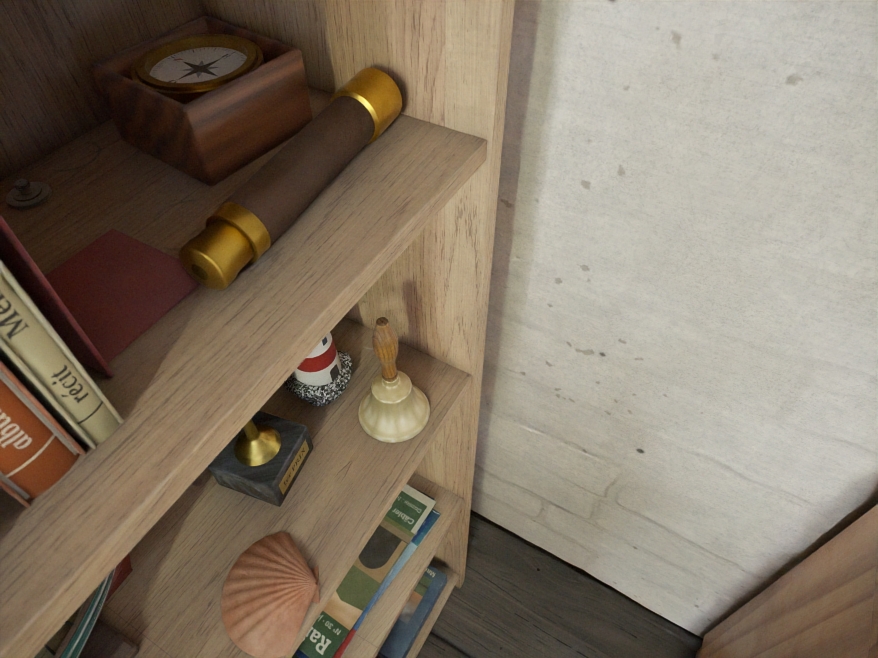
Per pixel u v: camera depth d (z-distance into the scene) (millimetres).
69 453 284
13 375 242
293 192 382
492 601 1320
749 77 509
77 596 260
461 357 704
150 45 454
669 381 806
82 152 465
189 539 587
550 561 1377
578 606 1312
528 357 923
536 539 1381
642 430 903
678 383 800
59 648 437
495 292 863
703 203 607
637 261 699
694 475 909
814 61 478
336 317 368
